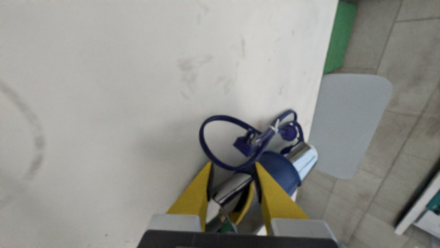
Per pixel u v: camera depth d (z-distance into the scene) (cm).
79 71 7.4
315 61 22.4
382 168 99.5
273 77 17.3
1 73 6.0
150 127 10.4
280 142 23.7
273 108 19.3
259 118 18.1
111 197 10.3
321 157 69.6
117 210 10.8
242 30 12.6
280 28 15.4
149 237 6.0
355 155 60.7
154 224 7.8
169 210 8.9
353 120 57.4
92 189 9.4
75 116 7.8
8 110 6.4
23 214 7.8
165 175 12.4
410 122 83.2
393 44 78.6
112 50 7.9
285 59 17.6
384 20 78.3
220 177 17.0
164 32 9.1
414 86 78.0
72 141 8.1
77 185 8.8
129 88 8.9
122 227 11.5
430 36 69.5
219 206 11.3
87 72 7.6
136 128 9.9
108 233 10.9
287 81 19.4
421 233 101.5
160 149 11.4
